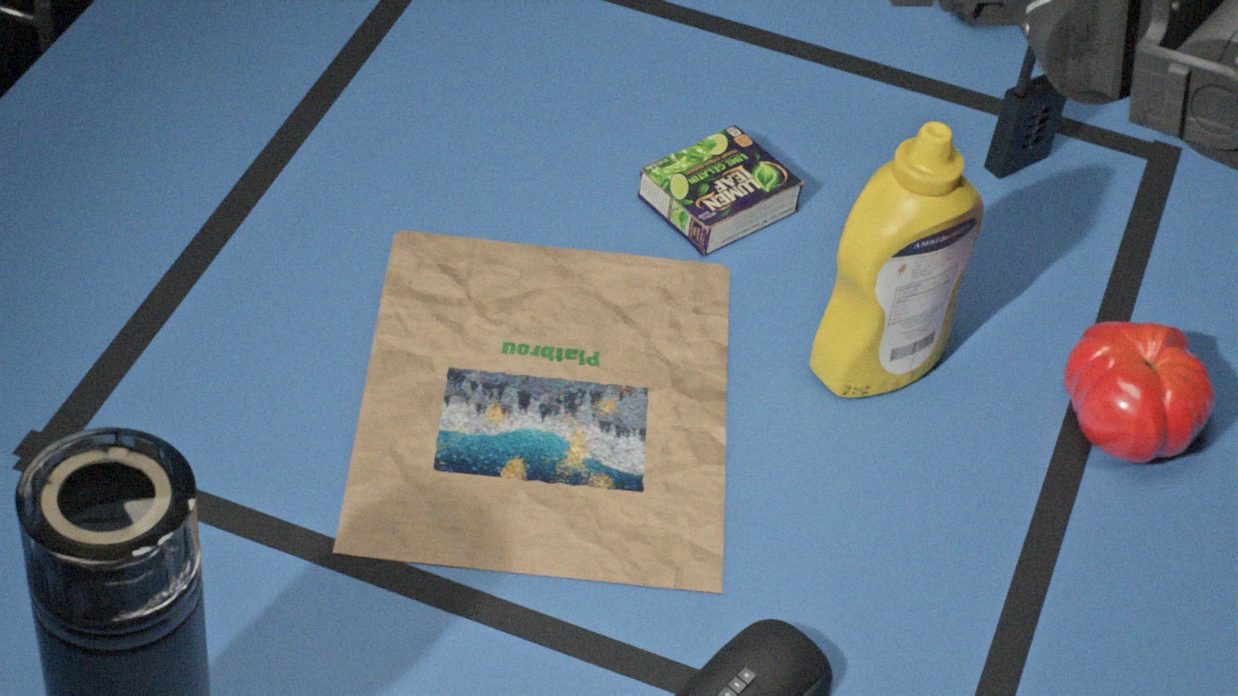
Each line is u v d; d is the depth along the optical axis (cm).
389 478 124.2
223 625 115.8
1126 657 120.2
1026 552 125.0
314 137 145.3
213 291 133.8
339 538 120.6
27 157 141.0
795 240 142.6
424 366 130.8
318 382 129.2
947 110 154.2
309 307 133.7
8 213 137.1
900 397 133.1
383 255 137.7
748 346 135.0
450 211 141.3
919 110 153.8
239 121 145.7
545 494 124.5
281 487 123.1
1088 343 130.8
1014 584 123.2
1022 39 161.2
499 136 147.2
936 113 153.8
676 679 116.1
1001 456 130.3
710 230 138.8
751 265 140.4
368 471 124.3
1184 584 124.5
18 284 132.6
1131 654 120.4
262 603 117.1
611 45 155.8
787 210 143.6
